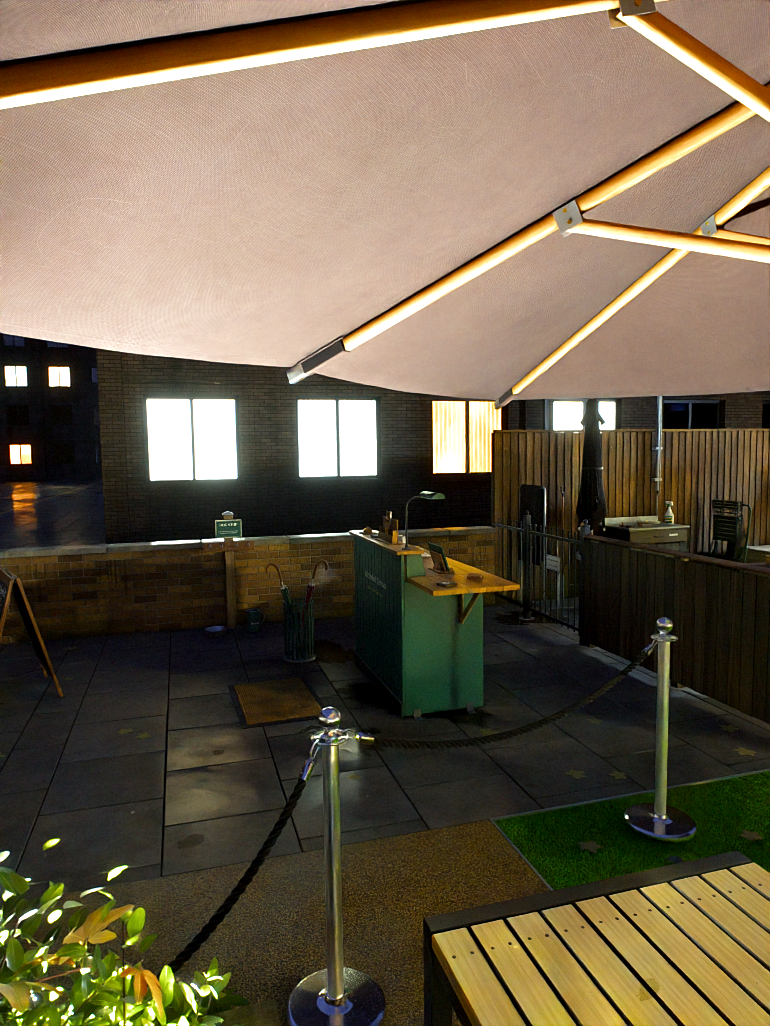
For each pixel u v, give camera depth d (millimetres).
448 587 4131
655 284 1408
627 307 1503
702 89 789
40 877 2894
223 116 582
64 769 3901
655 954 1373
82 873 2918
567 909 1514
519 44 618
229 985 2287
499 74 646
